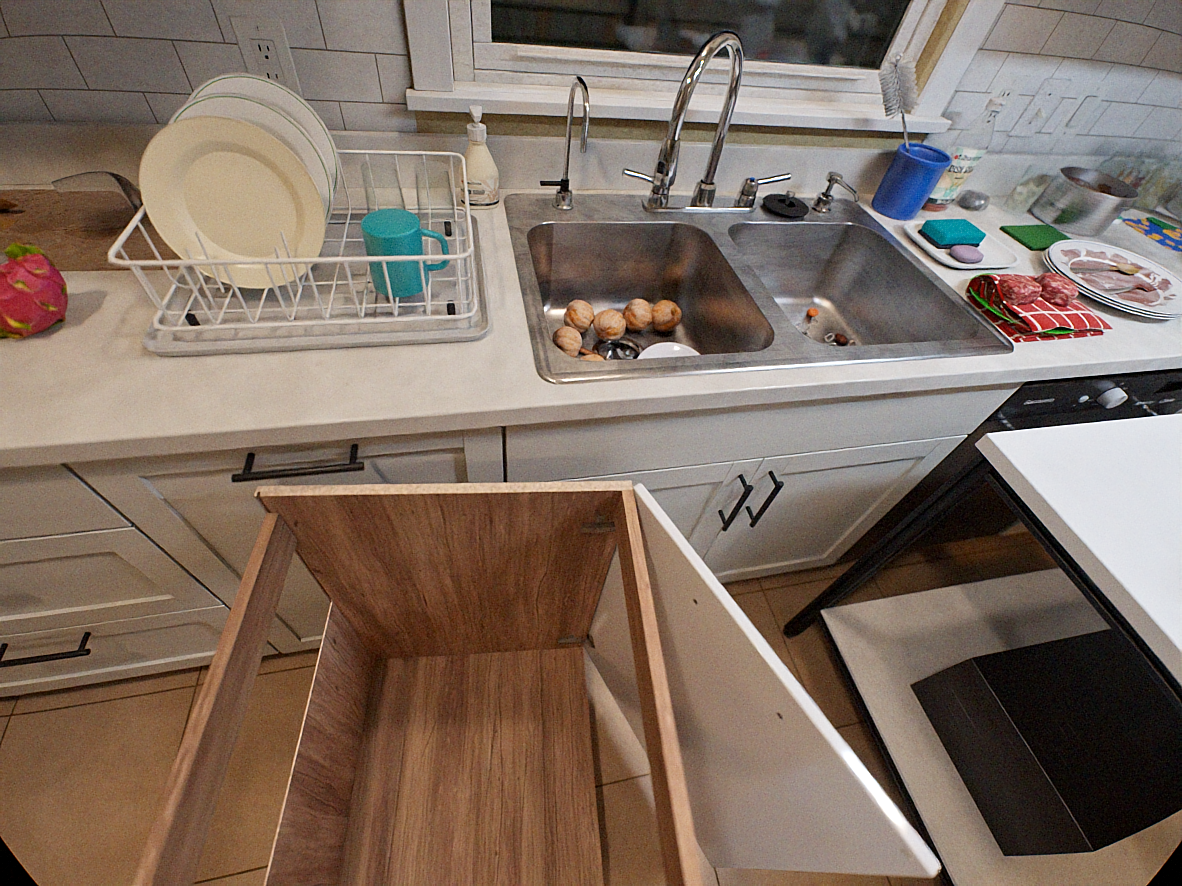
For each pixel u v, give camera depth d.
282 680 1.222
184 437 0.586
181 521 0.730
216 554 0.816
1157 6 1.055
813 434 0.900
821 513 1.194
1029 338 0.896
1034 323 0.871
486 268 0.863
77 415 0.582
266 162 0.645
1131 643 0.644
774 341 0.810
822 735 0.540
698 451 0.865
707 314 1.046
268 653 1.146
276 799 1.075
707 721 0.780
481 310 0.782
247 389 0.635
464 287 0.817
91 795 1.046
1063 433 0.816
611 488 0.715
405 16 0.823
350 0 0.802
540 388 0.691
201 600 0.909
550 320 1.106
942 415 0.943
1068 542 0.696
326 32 0.826
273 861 0.683
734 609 0.620
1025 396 0.955
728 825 0.852
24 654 0.944
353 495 0.665
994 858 0.957
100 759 1.087
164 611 0.912
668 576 0.724
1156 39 1.113
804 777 0.599
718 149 0.991
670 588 0.732
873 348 0.827
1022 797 0.917
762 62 1.055
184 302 0.724
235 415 0.606
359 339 0.712
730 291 0.953
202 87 0.702
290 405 0.625
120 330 0.678
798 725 0.572
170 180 0.629
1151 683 1.000
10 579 0.764
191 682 1.199
